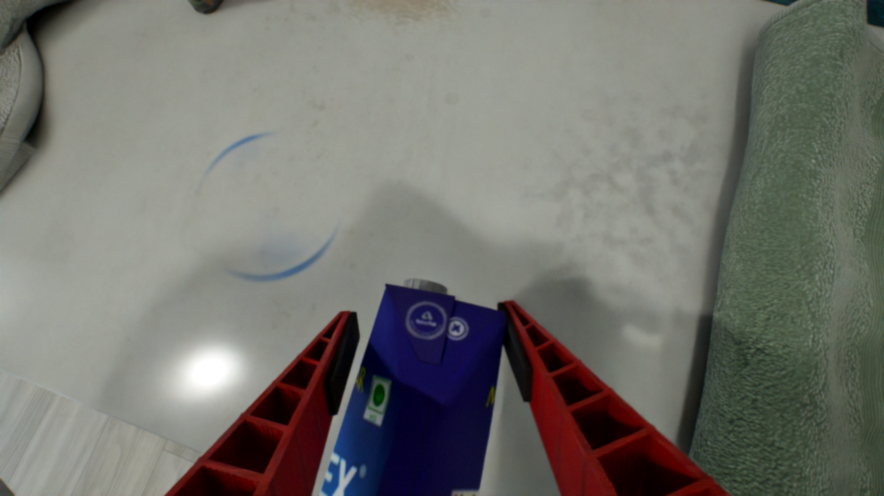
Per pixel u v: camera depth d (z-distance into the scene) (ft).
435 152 0.732
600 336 0.642
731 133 0.719
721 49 0.761
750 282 0.565
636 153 0.716
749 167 0.638
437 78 0.769
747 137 0.715
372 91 0.768
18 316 0.687
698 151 0.713
